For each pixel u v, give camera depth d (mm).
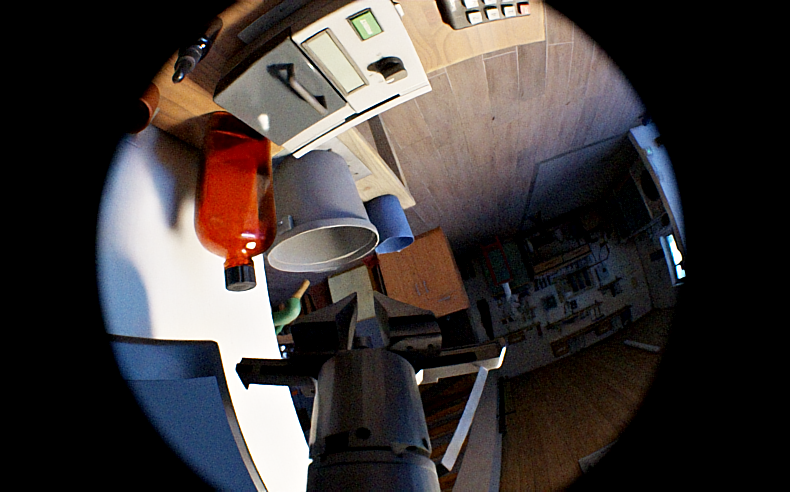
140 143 199
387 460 81
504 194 2711
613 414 1525
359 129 1360
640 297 3763
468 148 1777
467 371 157
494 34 249
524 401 3097
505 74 1152
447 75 1124
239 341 284
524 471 1477
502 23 230
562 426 1918
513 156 2006
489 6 192
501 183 2440
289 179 492
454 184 2238
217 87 184
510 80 1198
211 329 253
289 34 157
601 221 4018
